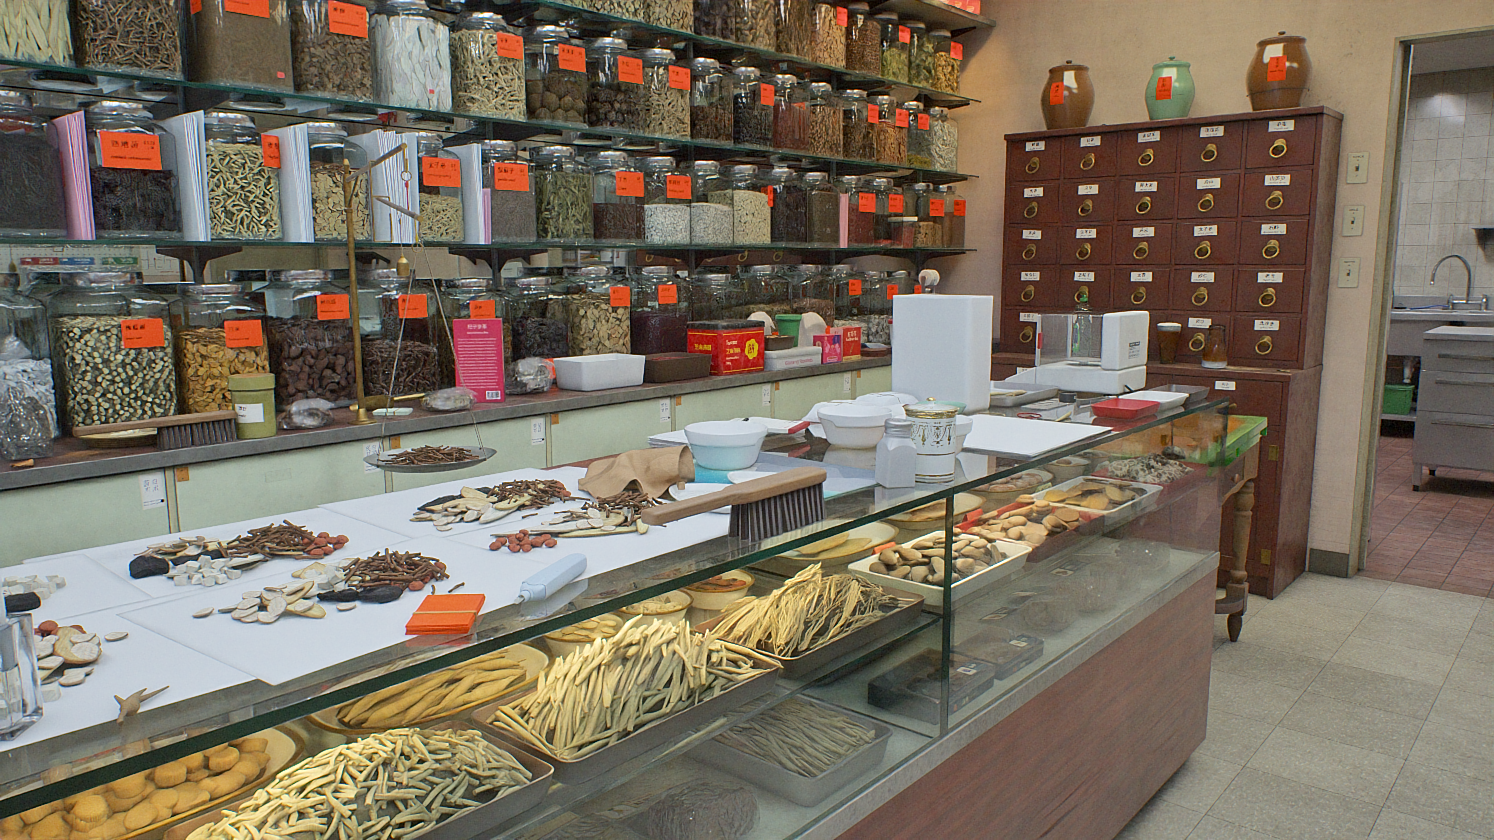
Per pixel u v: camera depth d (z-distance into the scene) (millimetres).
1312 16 4016
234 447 2210
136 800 983
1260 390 3844
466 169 2910
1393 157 3978
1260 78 3925
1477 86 7299
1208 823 2364
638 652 1183
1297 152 3837
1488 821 2366
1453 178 7454
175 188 2404
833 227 4215
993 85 4915
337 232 2634
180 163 2372
